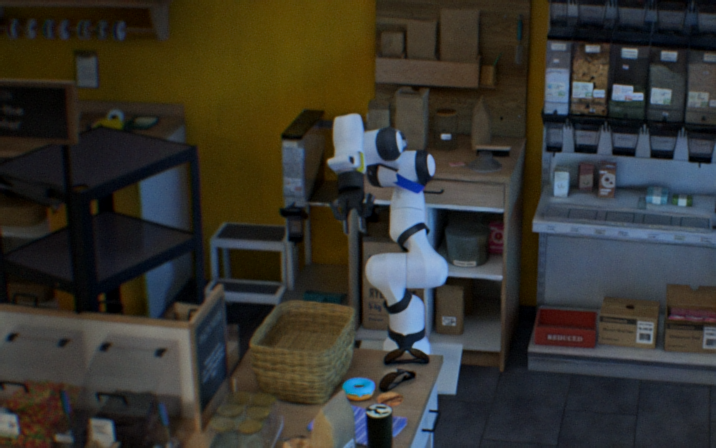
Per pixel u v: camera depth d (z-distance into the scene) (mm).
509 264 6022
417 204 4475
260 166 6433
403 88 6018
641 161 6211
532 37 6101
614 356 6048
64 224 5962
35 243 5466
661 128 5648
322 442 3597
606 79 5666
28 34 6118
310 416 3939
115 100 6361
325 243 6556
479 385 5992
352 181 3932
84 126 6180
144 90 6331
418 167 4410
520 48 6073
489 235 6142
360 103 6278
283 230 6376
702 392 6033
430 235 5973
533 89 6191
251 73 6261
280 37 6186
